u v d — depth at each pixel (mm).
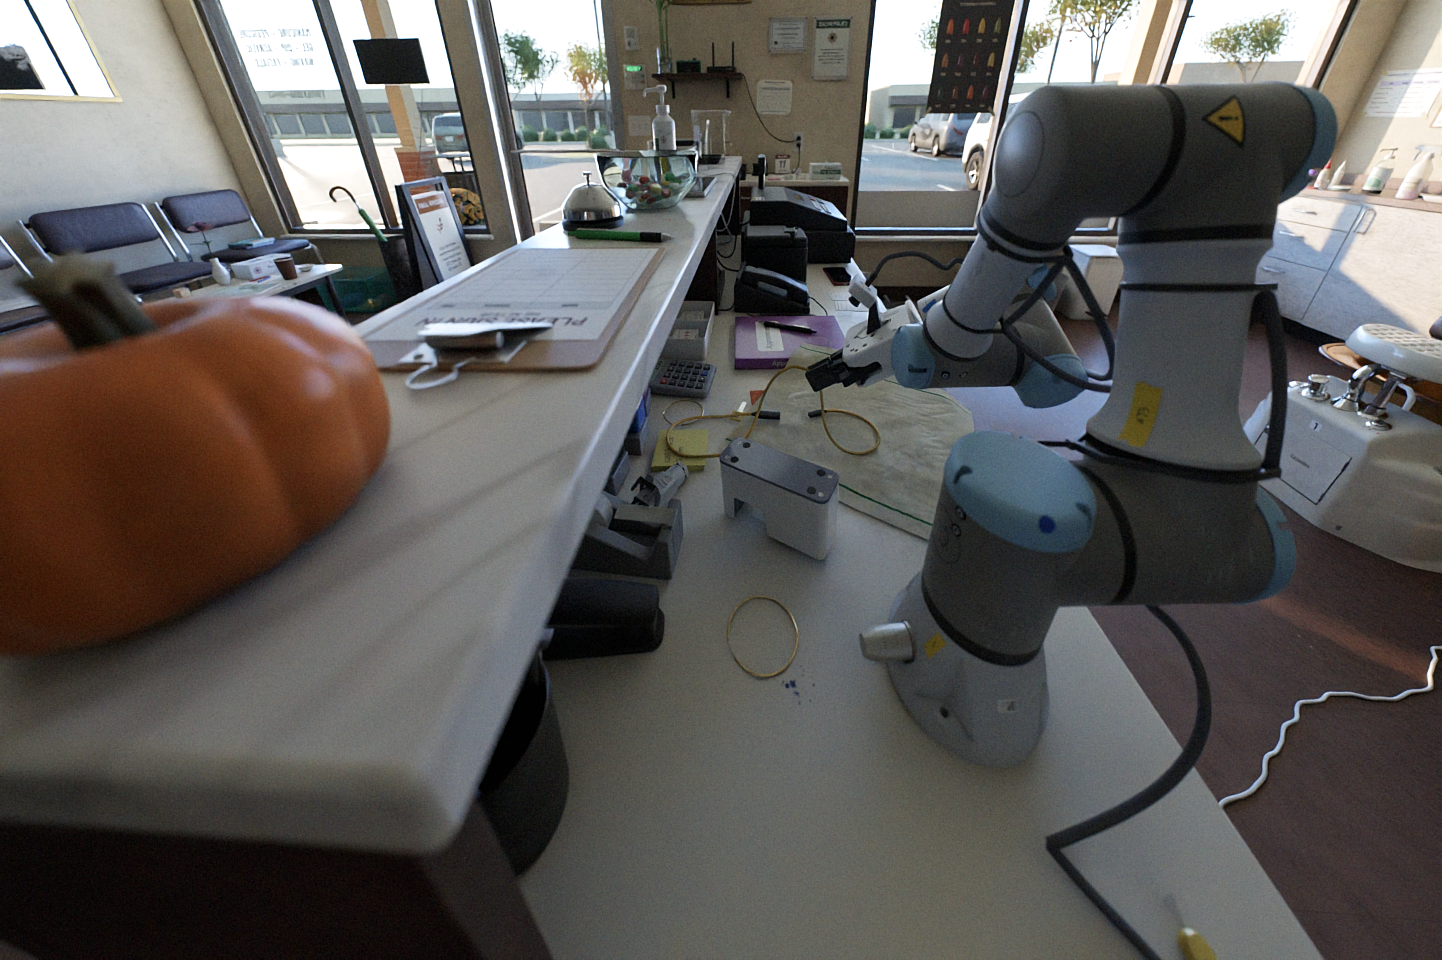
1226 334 266
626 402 233
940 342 404
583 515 176
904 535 500
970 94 2831
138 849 107
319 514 134
